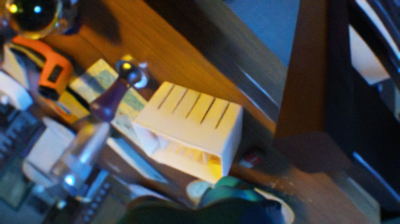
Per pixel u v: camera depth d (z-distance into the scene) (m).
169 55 0.377
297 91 0.136
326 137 0.109
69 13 0.369
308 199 0.538
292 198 0.565
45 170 1.200
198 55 0.353
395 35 0.368
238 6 0.619
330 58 0.137
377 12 0.357
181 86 0.422
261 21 0.617
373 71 0.577
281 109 0.137
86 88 0.581
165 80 0.428
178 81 0.415
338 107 0.122
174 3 0.344
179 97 0.408
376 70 0.571
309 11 0.186
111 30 0.388
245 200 0.111
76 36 0.440
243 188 0.210
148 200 0.118
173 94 0.412
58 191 6.479
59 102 0.702
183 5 0.351
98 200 4.995
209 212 0.105
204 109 0.393
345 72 0.145
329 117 0.113
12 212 7.918
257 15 0.610
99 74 0.504
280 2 0.558
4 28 0.513
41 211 8.317
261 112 0.387
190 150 0.429
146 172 0.872
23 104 0.830
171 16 0.337
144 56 0.403
